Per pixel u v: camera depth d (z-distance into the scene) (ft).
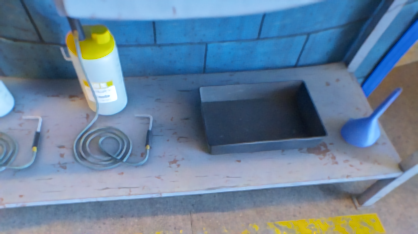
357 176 2.973
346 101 3.487
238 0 1.410
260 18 3.272
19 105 3.326
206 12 1.430
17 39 3.274
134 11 1.395
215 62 3.649
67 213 3.517
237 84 3.303
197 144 3.134
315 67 3.771
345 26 3.547
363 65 4.020
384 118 4.382
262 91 3.408
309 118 3.245
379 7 3.496
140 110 3.351
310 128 3.230
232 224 3.503
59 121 3.234
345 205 3.667
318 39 3.588
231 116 3.328
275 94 3.463
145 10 1.396
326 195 3.732
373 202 3.571
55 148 3.052
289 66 3.830
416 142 4.157
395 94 2.796
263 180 2.926
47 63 3.464
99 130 3.189
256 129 3.241
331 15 3.407
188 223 3.495
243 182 2.910
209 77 3.652
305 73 3.719
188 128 3.240
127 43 3.330
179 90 3.527
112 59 2.790
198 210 3.586
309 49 3.671
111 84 2.964
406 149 4.105
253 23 3.302
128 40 3.302
